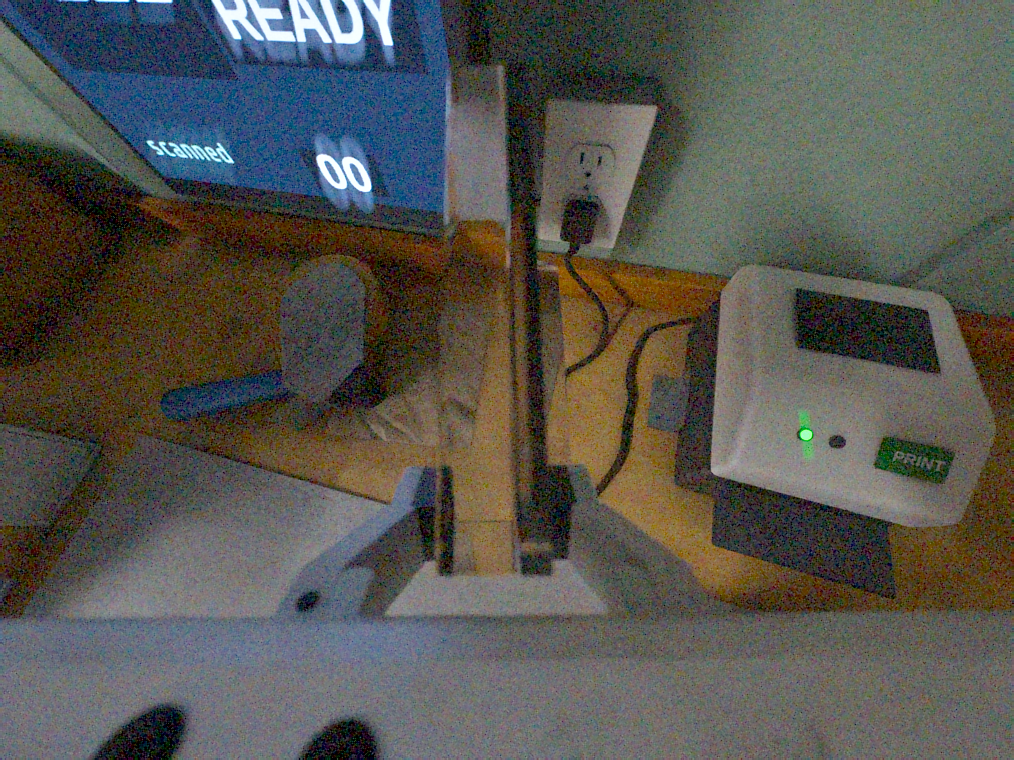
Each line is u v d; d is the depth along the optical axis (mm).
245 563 326
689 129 253
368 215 236
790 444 223
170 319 457
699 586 57
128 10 157
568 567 304
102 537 346
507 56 242
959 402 209
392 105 165
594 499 79
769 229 305
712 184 283
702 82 228
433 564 313
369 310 365
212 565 327
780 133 241
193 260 498
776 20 196
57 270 466
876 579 229
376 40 143
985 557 287
